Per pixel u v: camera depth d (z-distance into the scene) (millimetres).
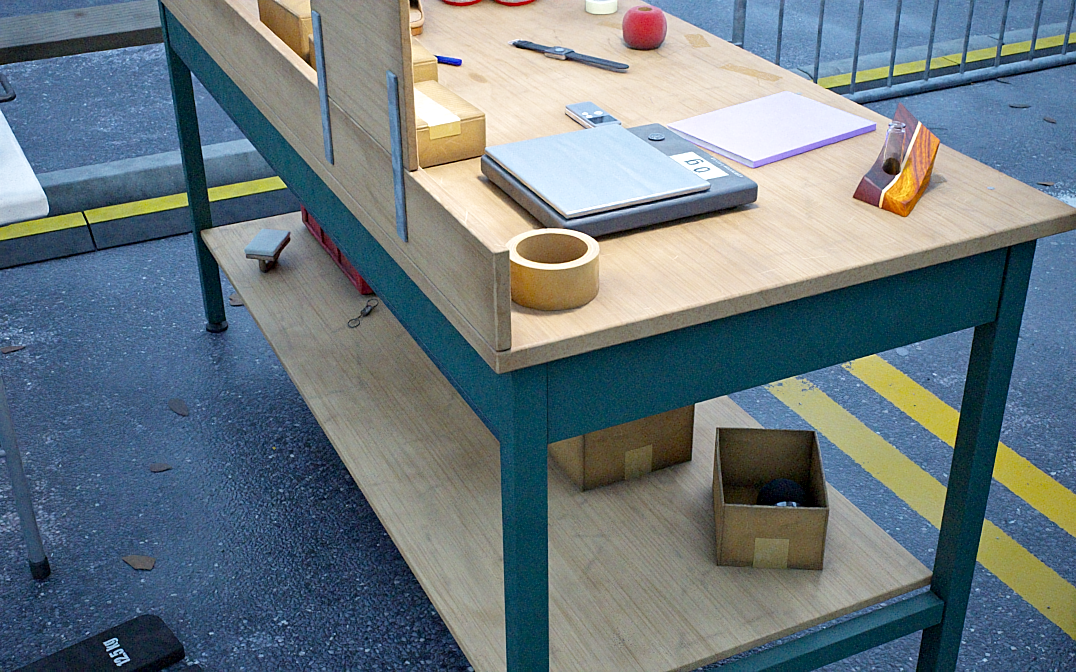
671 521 2026
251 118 2227
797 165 1723
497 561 1949
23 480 2244
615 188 1559
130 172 3714
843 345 1567
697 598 1871
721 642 1793
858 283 1483
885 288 1555
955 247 1524
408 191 1447
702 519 2029
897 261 1494
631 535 1998
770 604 1858
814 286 1456
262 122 2161
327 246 2848
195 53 2540
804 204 1615
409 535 2005
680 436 2130
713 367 1493
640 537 1993
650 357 1447
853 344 1574
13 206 1926
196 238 2985
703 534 1997
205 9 2196
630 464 2110
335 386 2384
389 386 2381
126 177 3711
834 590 1882
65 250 3474
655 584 1899
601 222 1519
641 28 2130
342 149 1644
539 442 1426
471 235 1300
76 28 3635
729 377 1511
